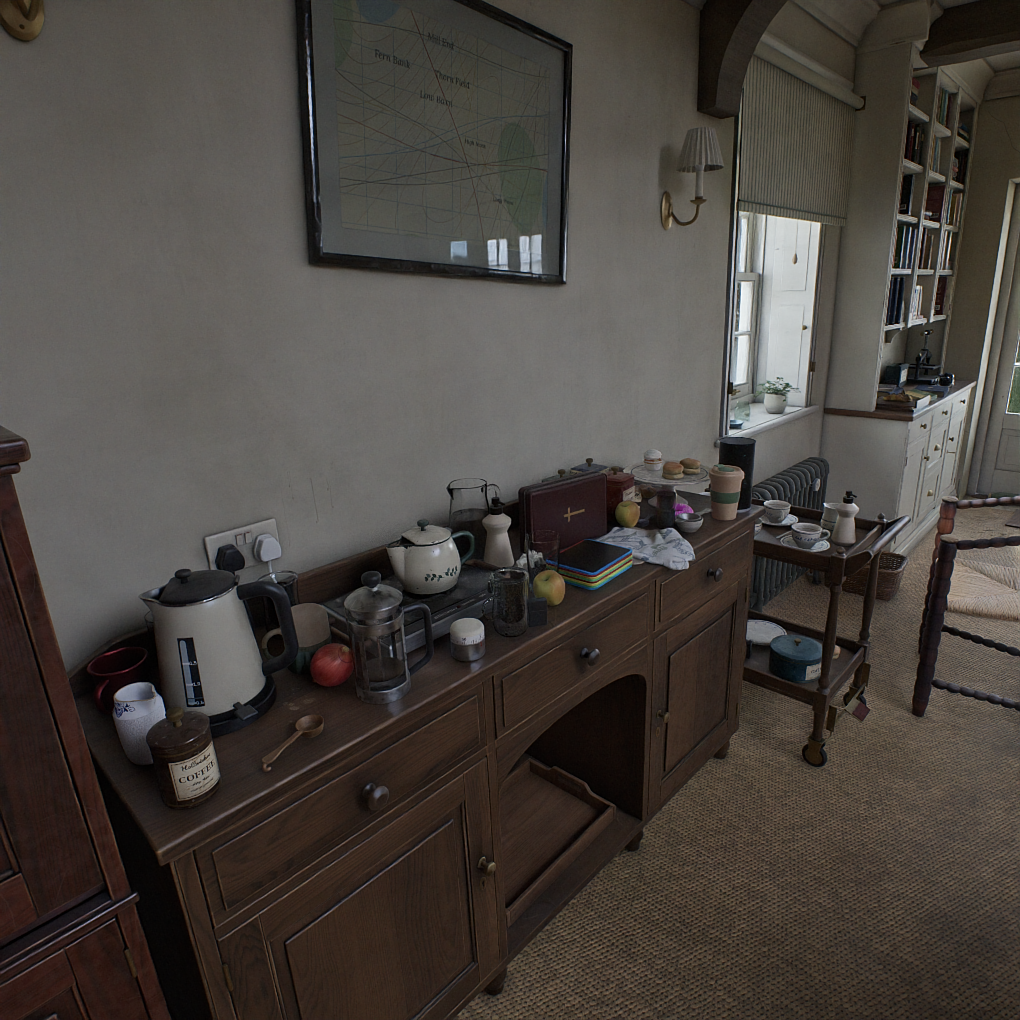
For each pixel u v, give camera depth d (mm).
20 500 1034
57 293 1019
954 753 2165
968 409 4434
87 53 986
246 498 1309
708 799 2023
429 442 1622
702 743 1991
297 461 1375
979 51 2929
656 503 1971
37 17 927
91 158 1017
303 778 923
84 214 1025
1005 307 4357
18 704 688
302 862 973
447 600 1317
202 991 911
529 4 1591
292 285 1296
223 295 1204
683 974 1498
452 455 1684
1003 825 1864
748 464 1867
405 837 1124
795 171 2667
